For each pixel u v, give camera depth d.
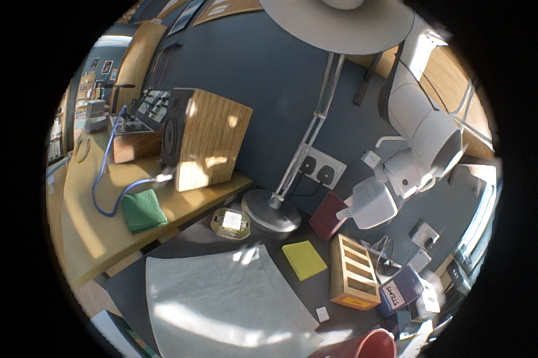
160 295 0.090
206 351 0.059
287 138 0.430
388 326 0.102
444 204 0.233
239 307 0.126
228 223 0.218
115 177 0.198
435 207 0.260
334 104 0.343
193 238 0.193
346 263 0.223
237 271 0.173
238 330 0.098
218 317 0.105
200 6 0.298
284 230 0.284
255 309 0.131
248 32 0.341
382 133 0.309
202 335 0.076
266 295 0.154
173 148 0.235
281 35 0.312
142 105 0.417
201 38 0.413
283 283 0.183
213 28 0.372
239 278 0.164
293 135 0.420
